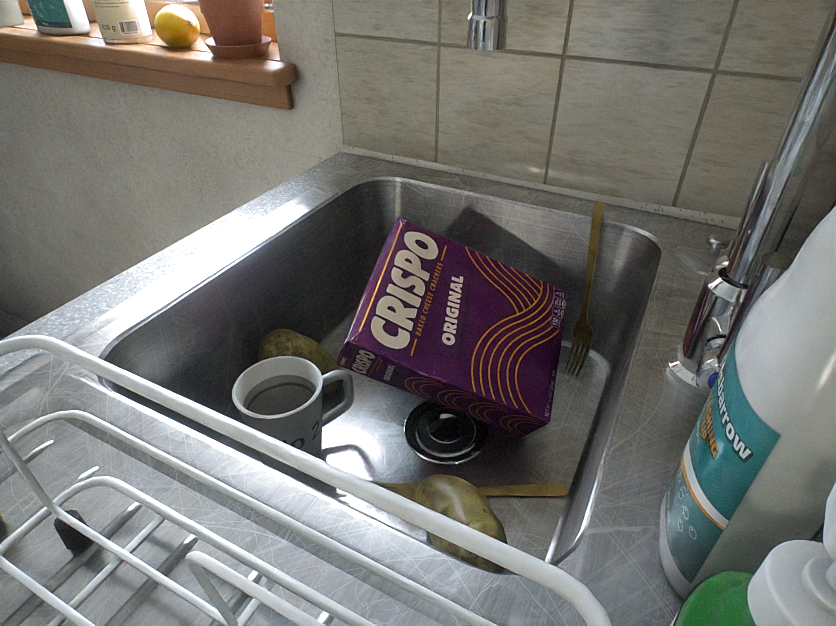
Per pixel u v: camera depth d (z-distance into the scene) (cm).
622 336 62.6
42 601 27.0
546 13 56.7
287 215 60.5
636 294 59.9
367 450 55.4
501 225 65.7
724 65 52.0
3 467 33.6
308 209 61.8
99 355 41.3
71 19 89.5
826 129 28.2
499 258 68.0
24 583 25.3
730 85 52.6
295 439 49.2
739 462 20.9
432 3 61.6
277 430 47.6
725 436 21.8
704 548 23.8
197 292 49.2
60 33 90.7
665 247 54.8
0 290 168.8
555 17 56.5
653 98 56.3
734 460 21.2
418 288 53.8
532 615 25.9
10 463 33.9
